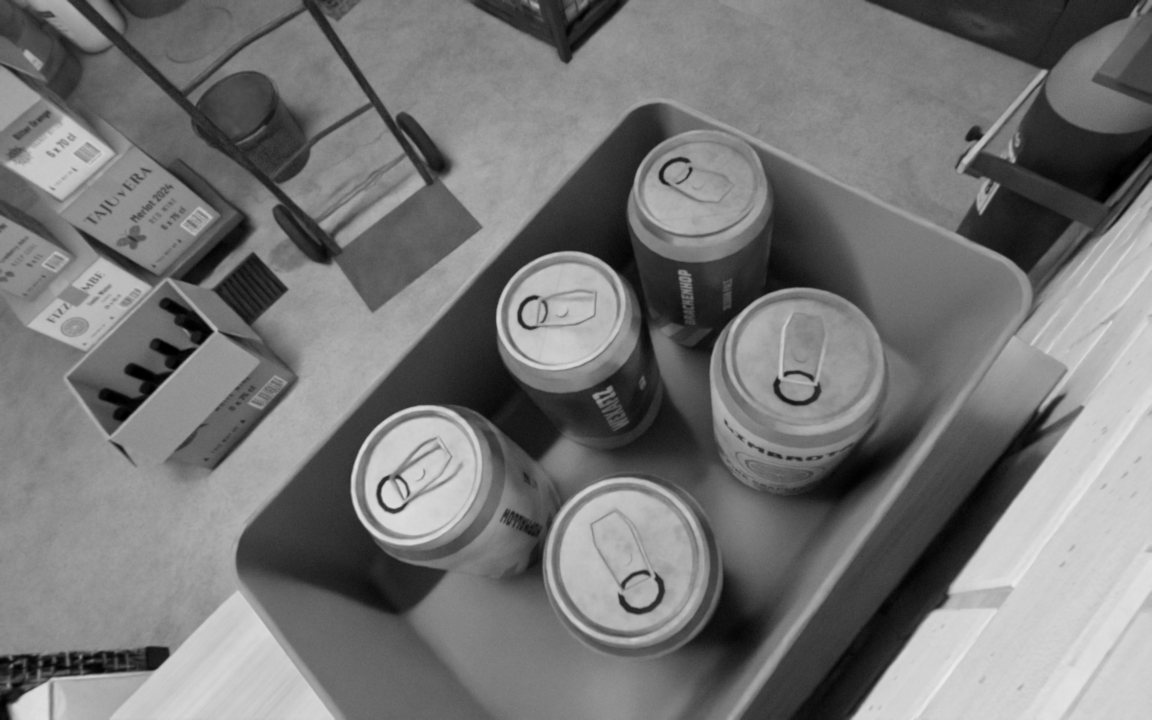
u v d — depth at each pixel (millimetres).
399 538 234
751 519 316
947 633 217
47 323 1685
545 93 1975
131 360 1622
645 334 265
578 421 287
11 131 1436
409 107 2083
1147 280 352
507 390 362
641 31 1989
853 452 317
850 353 224
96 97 2489
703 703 259
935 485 307
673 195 266
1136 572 136
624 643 200
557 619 317
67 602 1639
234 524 1622
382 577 344
